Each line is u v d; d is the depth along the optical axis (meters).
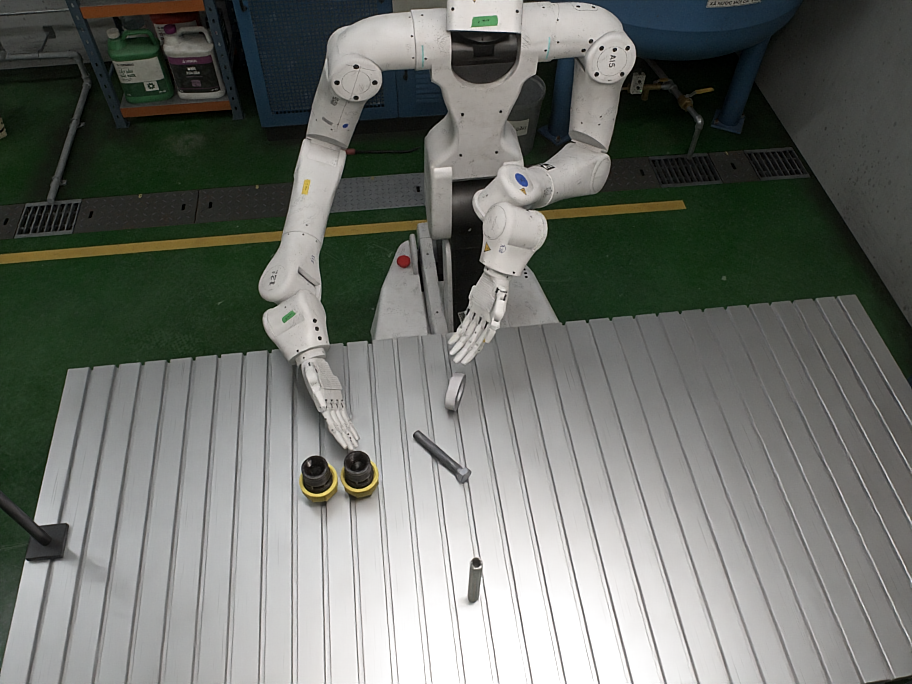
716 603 1.189
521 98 3.021
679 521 1.279
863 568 1.225
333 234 2.754
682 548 1.246
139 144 3.077
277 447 1.359
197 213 2.822
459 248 1.700
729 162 3.032
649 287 2.605
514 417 1.403
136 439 1.367
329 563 1.226
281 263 1.364
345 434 1.281
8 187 2.909
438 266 2.123
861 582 1.210
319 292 1.403
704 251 2.716
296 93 2.968
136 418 1.395
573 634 1.158
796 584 1.208
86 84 3.281
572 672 1.123
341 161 1.490
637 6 2.428
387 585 1.216
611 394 1.441
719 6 2.392
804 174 2.991
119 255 2.683
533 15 1.267
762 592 1.209
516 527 1.267
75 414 1.399
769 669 1.126
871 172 2.637
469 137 1.451
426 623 1.167
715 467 1.351
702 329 1.537
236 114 3.161
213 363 1.474
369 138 3.107
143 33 2.906
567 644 1.149
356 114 1.405
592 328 1.537
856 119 2.691
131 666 1.134
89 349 2.420
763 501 1.299
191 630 1.157
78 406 1.410
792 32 3.046
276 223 2.789
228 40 3.320
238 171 2.973
